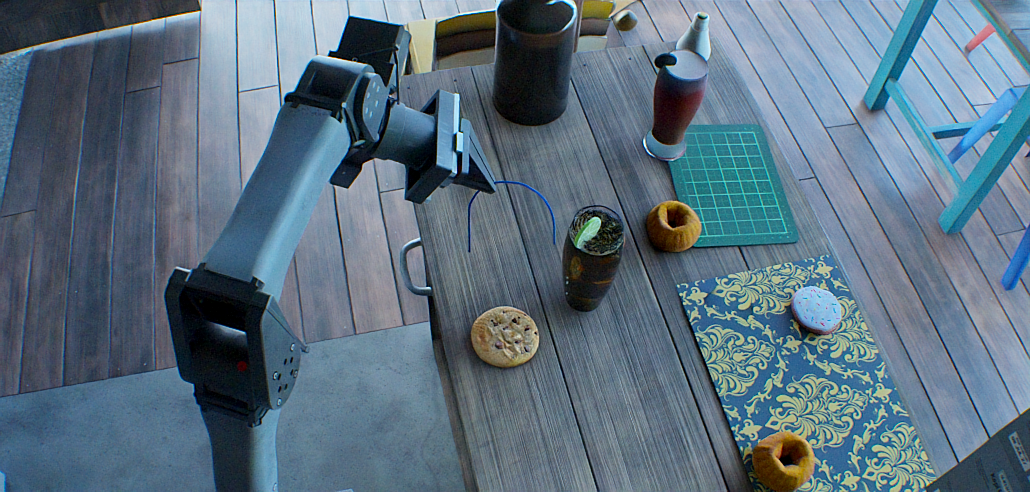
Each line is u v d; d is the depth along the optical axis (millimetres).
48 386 1961
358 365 2068
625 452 1017
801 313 1128
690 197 1246
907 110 2516
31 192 2306
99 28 2688
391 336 2120
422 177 821
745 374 1085
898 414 1062
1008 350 2205
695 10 2937
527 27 1152
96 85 2571
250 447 674
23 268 2154
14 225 2235
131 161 2394
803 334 1125
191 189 2346
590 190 1245
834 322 1123
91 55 2653
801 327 1131
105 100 2533
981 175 2212
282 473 1894
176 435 1922
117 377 1997
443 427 1991
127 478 1848
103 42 2692
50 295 2112
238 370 630
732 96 1381
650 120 1335
